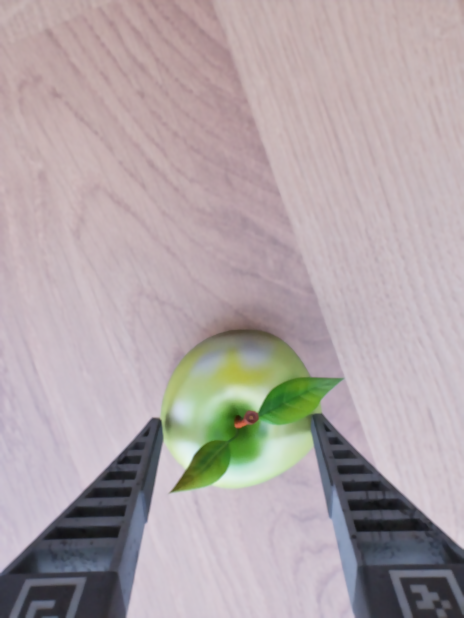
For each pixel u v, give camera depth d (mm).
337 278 271
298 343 277
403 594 130
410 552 150
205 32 254
